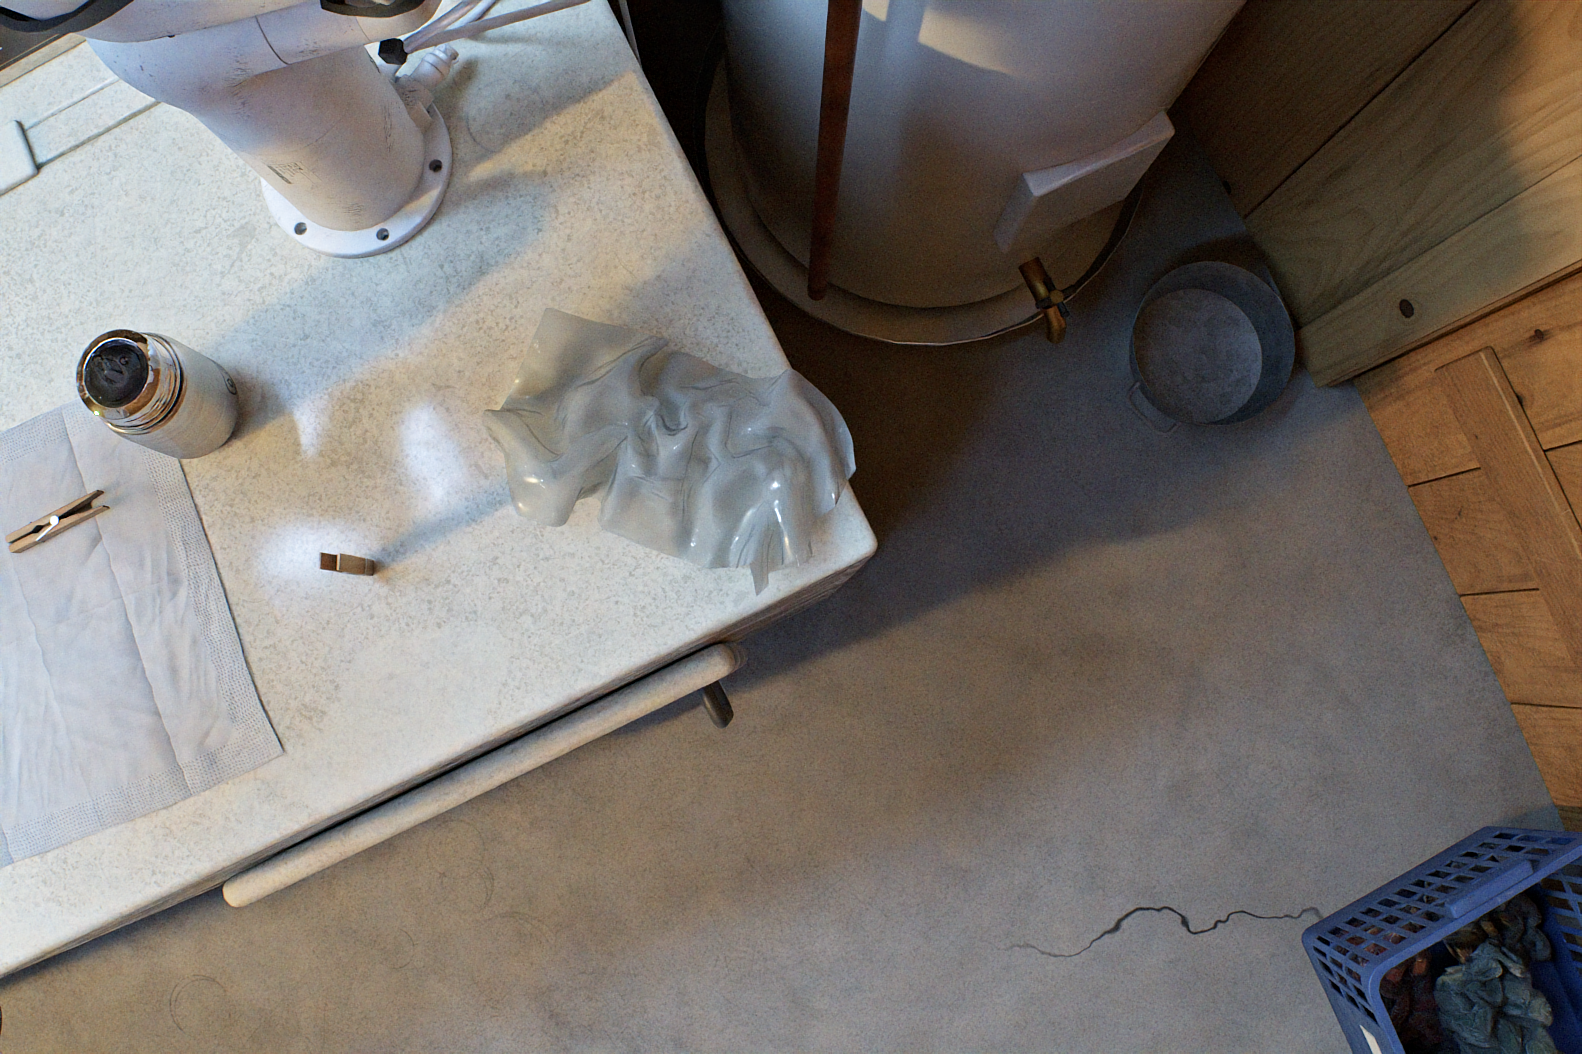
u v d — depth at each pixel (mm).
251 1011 1727
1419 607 1779
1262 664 1772
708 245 884
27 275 881
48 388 874
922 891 1745
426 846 1747
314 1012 1727
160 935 1734
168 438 795
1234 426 1798
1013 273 1669
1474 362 1453
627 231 884
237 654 858
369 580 864
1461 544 1702
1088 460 1794
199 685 856
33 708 853
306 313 879
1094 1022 1731
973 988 1735
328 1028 1726
